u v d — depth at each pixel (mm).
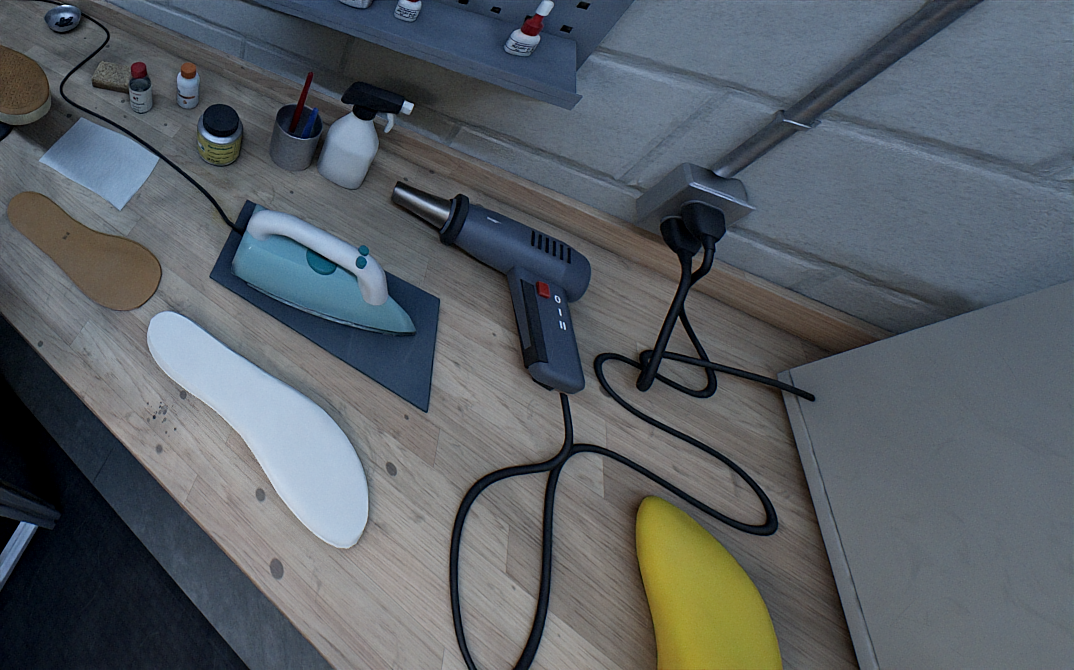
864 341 539
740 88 504
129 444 530
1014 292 459
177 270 684
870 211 493
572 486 486
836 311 552
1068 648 302
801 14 447
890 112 446
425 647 411
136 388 572
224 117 792
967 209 449
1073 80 374
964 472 375
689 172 560
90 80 1020
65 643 939
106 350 606
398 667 403
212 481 502
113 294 655
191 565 1017
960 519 367
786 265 567
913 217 475
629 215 653
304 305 617
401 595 435
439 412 539
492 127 709
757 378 515
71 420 1228
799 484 479
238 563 456
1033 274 445
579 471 495
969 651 337
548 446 512
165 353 576
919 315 514
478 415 536
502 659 404
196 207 763
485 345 590
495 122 702
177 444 528
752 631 385
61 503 1100
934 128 434
